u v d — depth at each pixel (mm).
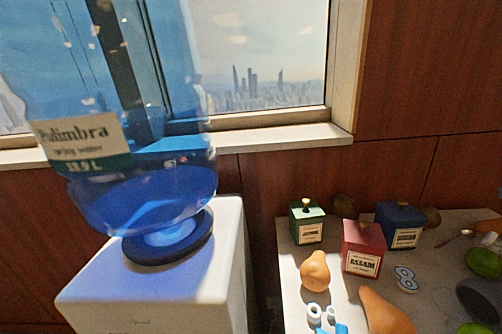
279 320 991
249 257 653
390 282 440
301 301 423
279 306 927
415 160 599
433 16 454
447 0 441
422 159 596
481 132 559
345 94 602
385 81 516
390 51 488
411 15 456
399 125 560
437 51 482
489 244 443
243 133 717
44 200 763
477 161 589
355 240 427
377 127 567
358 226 463
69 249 872
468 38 467
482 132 558
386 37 477
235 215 495
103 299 327
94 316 338
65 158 247
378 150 594
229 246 404
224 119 779
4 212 804
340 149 600
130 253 380
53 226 819
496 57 479
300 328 378
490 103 522
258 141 606
